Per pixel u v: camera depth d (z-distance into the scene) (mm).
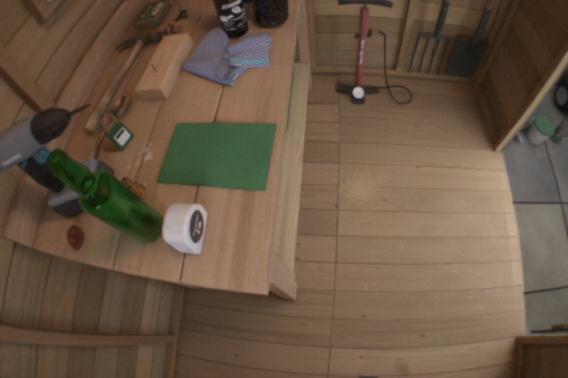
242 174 478
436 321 1076
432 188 1332
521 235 1168
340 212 1336
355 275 1209
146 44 678
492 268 1130
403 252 1224
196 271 422
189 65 593
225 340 1144
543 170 1287
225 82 560
